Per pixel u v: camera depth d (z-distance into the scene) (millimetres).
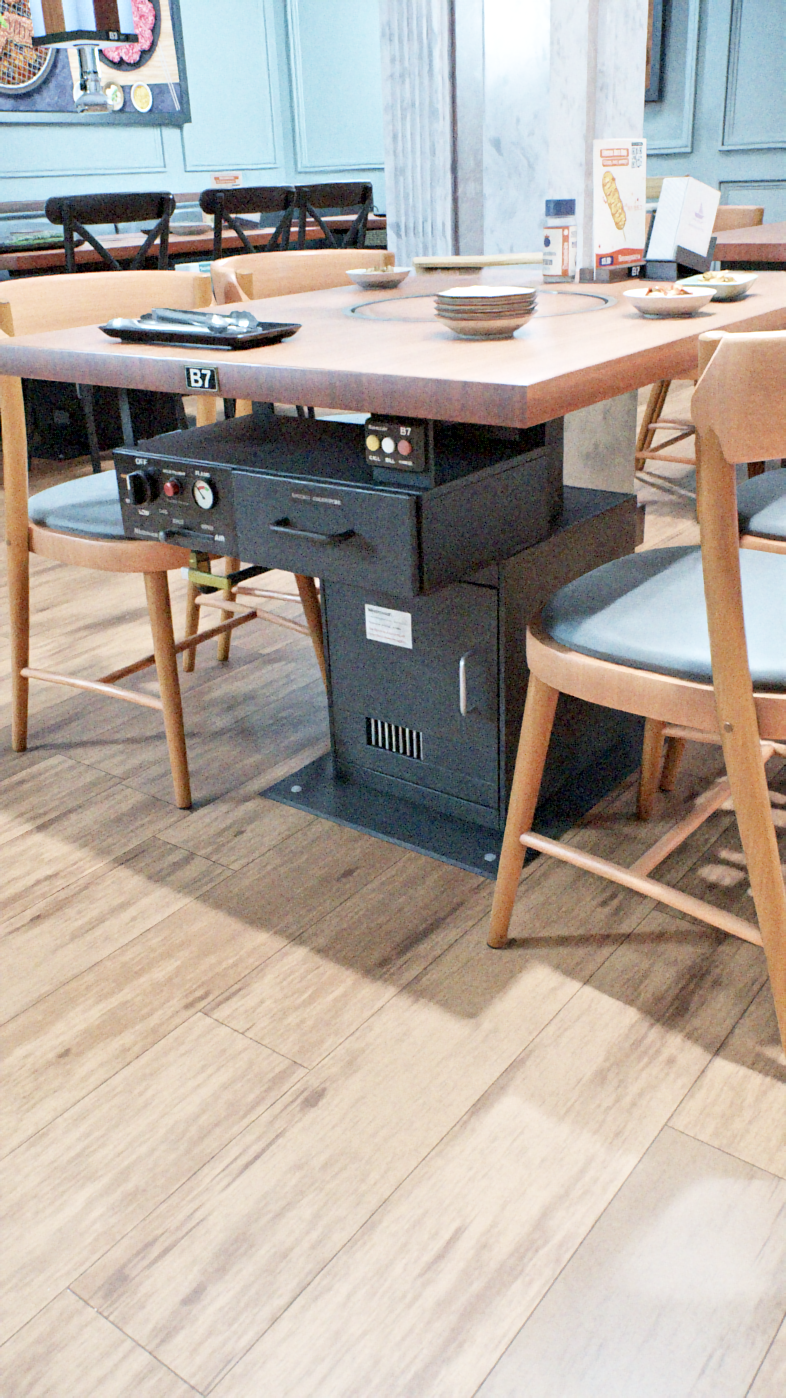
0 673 2422
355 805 1839
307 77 6980
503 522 1388
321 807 1837
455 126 2505
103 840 1784
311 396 1201
